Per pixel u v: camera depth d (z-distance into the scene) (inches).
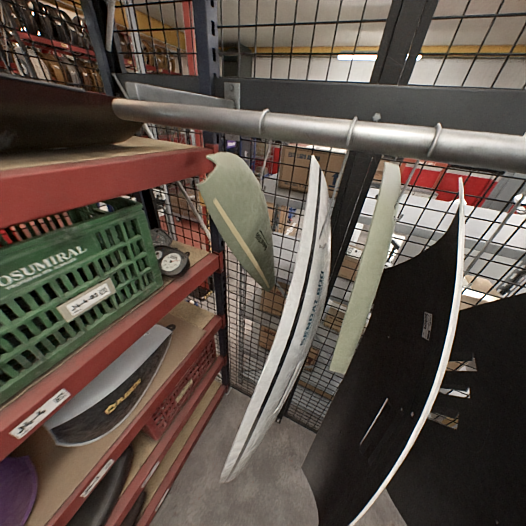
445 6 108.96
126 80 27.97
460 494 14.83
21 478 21.22
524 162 8.12
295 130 10.76
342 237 26.80
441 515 15.04
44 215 13.85
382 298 23.71
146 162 19.18
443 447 17.87
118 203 23.28
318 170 13.85
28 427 16.87
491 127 16.85
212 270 35.89
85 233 18.04
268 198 32.45
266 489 51.19
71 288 18.67
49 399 17.72
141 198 37.55
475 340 17.52
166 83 25.94
